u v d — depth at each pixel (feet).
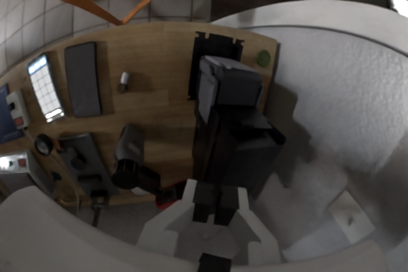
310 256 0.795
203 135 0.793
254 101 0.680
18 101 0.467
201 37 0.691
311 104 0.845
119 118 0.976
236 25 1.414
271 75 1.189
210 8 2.561
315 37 0.629
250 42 0.892
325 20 0.462
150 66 0.834
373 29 0.197
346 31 0.374
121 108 0.938
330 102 0.687
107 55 0.693
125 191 1.448
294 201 1.083
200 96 0.761
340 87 0.586
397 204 0.214
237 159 0.522
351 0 1.451
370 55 0.311
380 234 0.267
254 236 0.167
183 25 0.725
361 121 0.489
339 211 0.620
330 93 0.671
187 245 1.284
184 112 1.111
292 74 0.951
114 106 0.911
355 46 0.382
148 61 0.810
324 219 0.748
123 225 1.367
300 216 0.998
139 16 2.288
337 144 0.678
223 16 2.759
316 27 0.570
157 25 0.682
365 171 0.473
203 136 0.795
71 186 1.180
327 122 0.738
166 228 0.166
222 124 0.555
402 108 0.205
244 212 0.201
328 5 0.376
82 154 0.970
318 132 0.823
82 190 1.260
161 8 2.313
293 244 1.031
